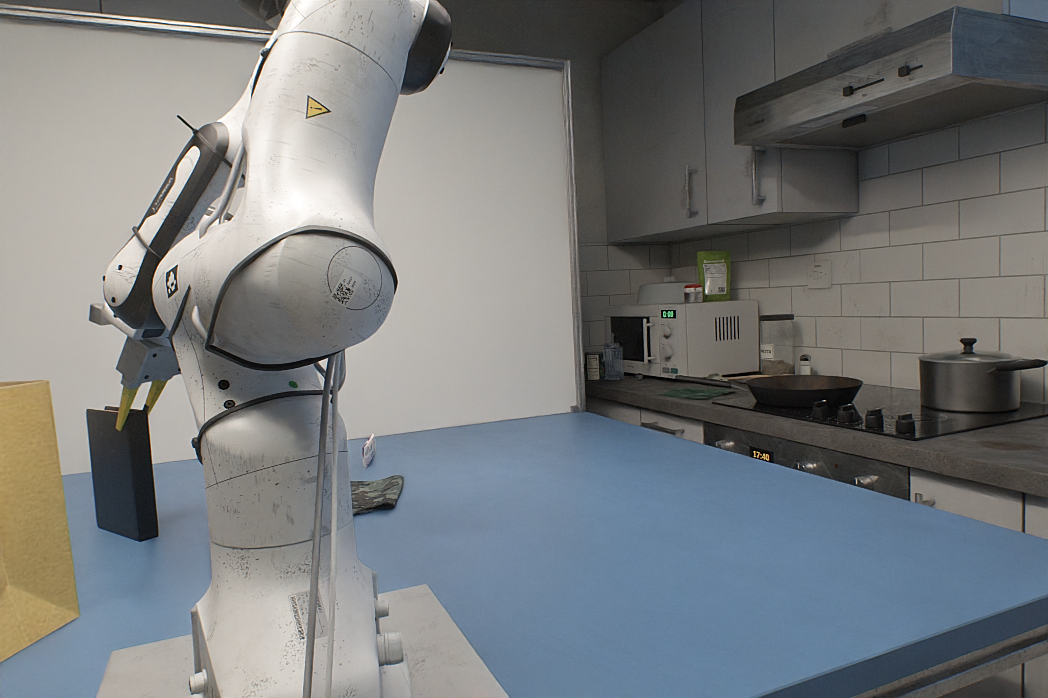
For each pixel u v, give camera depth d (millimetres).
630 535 924
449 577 814
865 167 1993
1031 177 1592
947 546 832
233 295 463
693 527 943
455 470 1327
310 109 519
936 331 1832
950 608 676
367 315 469
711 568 802
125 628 722
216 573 516
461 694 549
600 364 2397
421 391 1752
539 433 1645
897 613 671
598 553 865
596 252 2737
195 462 1514
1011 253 1644
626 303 2804
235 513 504
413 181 1718
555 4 2621
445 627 663
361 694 466
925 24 1328
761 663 595
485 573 820
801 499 1042
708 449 1395
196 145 747
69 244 1438
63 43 1417
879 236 1968
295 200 471
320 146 512
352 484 1221
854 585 738
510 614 710
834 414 1565
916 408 1588
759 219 2093
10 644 676
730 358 2320
